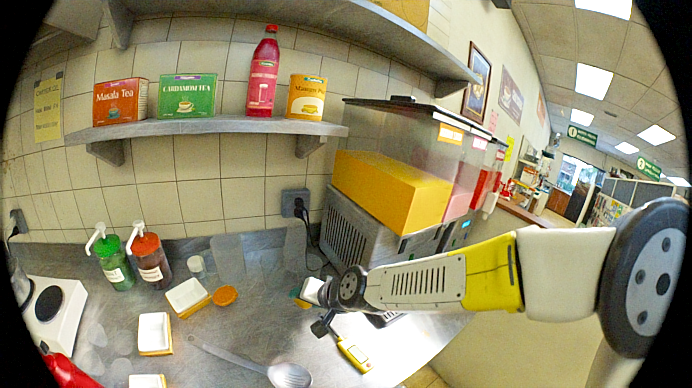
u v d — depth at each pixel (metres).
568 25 0.717
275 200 0.707
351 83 0.680
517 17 1.148
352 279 0.289
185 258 0.581
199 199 0.557
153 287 0.398
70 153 0.229
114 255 0.343
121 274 0.332
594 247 0.060
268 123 0.384
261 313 0.483
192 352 0.300
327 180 0.790
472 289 0.139
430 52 0.570
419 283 0.192
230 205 0.624
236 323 0.428
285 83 0.569
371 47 0.660
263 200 0.683
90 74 0.203
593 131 2.601
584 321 0.310
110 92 0.210
